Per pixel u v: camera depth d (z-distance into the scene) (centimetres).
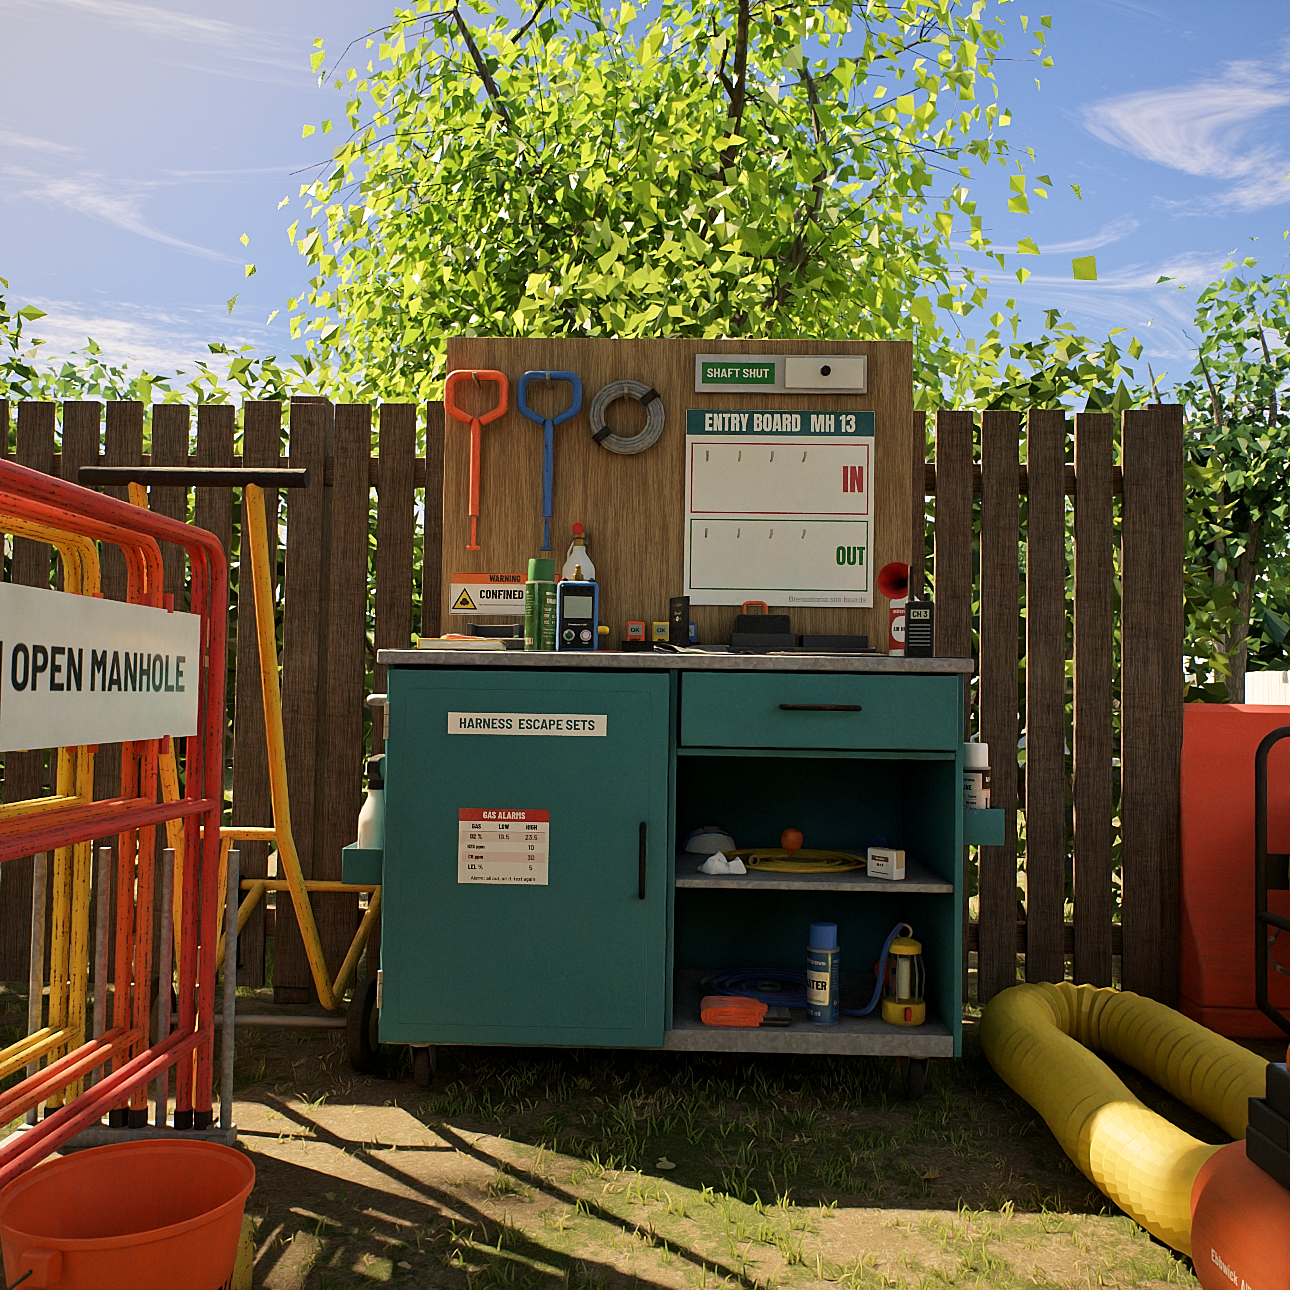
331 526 301.9
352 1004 235.1
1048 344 374.6
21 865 290.2
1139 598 285.3
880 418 273.7
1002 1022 236.3
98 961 200.0
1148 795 283.5
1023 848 359.8
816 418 273.5
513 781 220.4
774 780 271.6
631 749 220.1
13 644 139.8
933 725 219.1
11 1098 165.5
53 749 291.2
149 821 175.1
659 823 219.6
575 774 220.2
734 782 271.8
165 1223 134.6
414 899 220.1
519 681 221.3
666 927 221.0
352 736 289.2
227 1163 133.5
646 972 218.6
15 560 293.1
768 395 274.6
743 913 270.7
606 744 220.2
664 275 420.4
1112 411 347.4
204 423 293.2
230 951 199.6
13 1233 113.1
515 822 220.1
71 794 201.9
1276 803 283.5
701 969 268.7
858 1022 227.0
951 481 287.9
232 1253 124.0
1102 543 286.3
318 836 294.9
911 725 219.2
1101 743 284.5
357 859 228.0
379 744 289.1
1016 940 283.3
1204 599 397.0
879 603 272.1
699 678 220.6
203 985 199.1
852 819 270.8
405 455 291.6
